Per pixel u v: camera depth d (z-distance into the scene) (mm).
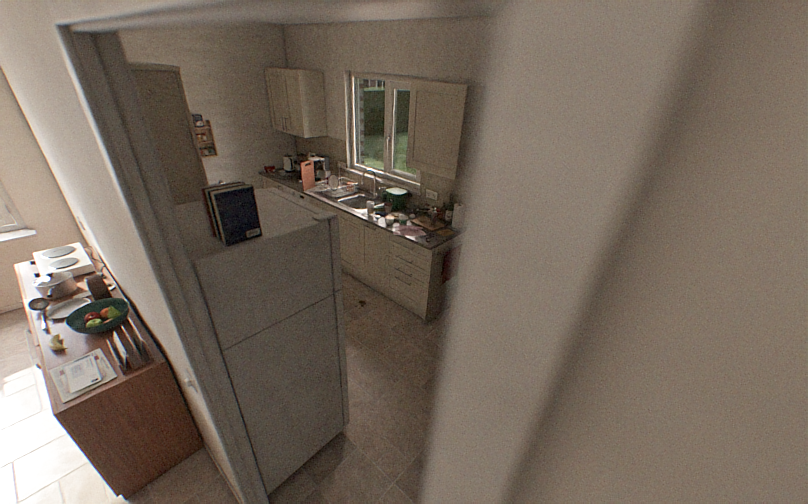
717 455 140
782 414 121
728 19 97
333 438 2242
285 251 1369
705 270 121
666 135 115
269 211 1520
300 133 4001
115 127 770
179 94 1396
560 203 135
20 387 2427
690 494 154
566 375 176
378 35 3166
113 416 1644
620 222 128
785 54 92
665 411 148
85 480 1930
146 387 1716
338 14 218
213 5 291
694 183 115
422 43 2895
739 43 97
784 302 110
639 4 100
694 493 153
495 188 152
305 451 2017
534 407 183
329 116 4043
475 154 175
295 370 1682
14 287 3089
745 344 121
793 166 99
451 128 2636
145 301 1520
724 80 102
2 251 2948
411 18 2867
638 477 169
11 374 2517
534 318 163
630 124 111
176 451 1995
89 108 738
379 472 2071
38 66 1128
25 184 2907
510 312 171
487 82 157
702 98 106
